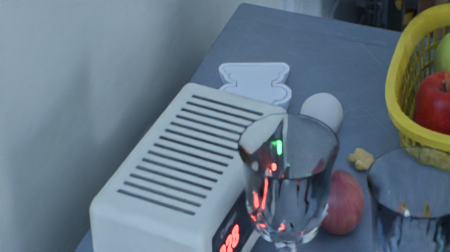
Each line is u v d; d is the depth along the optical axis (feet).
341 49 4.563
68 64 3.770
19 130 3.527
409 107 4.168
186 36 4.777
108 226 3.294
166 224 3.218
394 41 4.603
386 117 4.204
